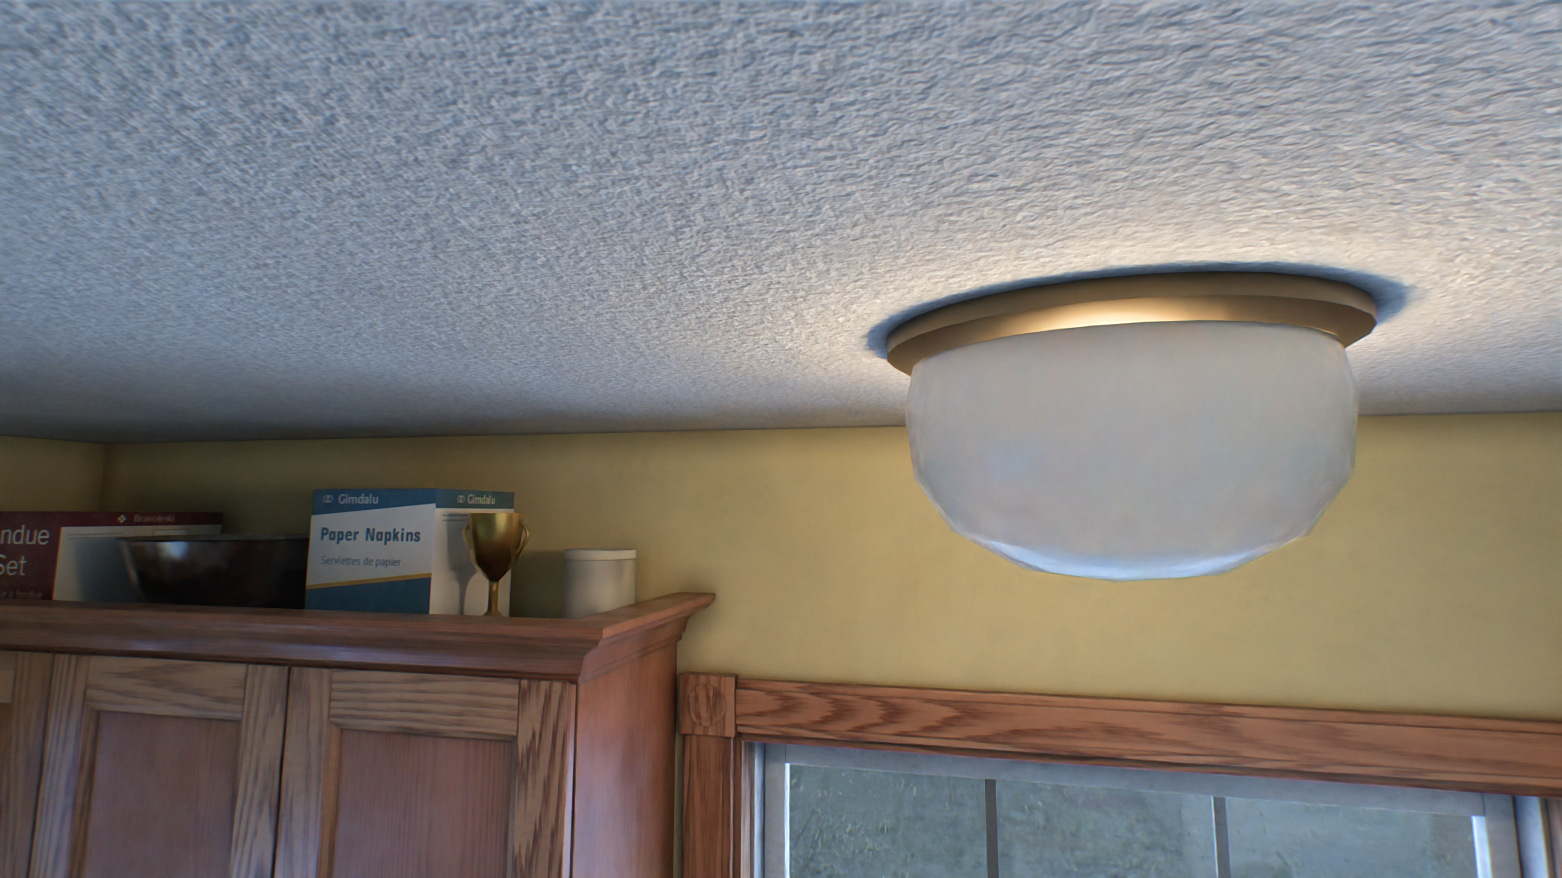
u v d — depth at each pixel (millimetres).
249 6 190
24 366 667
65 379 732
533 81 223
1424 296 441
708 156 270
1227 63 213
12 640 1017
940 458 484
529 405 902
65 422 1089
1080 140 258
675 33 201
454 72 219
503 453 1249
